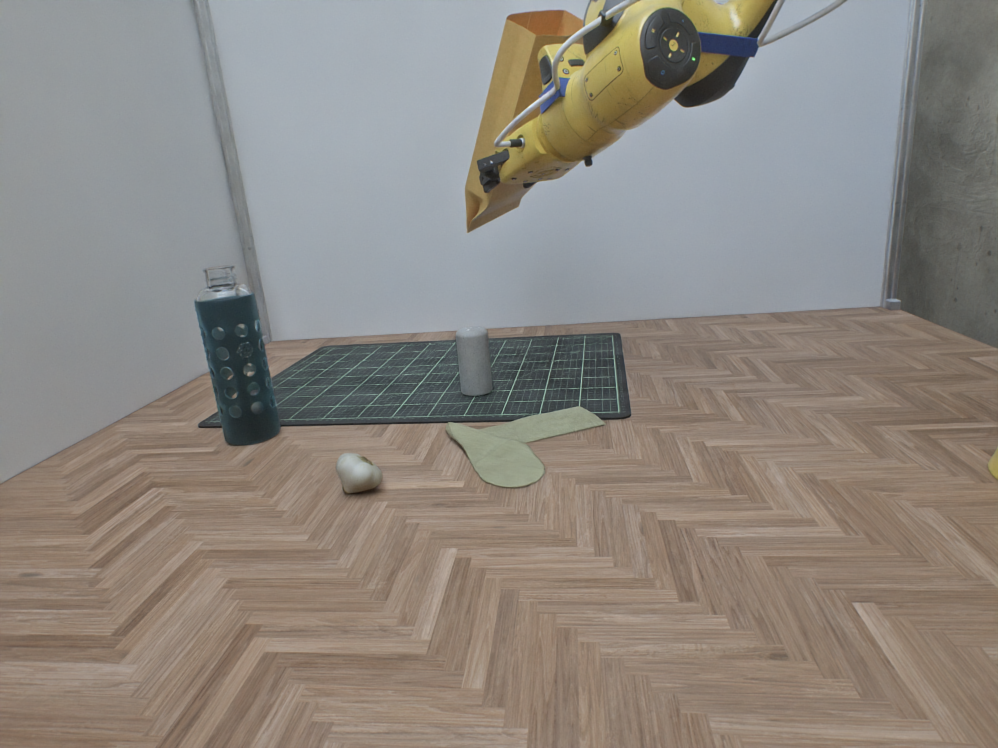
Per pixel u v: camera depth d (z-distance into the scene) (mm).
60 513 671
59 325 860
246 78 1255
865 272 1223
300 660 425
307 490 673
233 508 648
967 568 457
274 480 705
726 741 338
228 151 1287
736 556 495
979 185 1162
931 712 344
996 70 1103
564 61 724
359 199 1299
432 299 1344
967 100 1187
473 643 427
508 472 668
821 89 1139
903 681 366
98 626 480
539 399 880
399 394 956
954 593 433
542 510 590
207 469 751
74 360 882
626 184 1228
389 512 612
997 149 1109
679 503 581
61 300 865
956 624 405
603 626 432
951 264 1260
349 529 587
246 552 564
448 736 356
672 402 832
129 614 491
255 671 419
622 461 675
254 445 813
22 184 811
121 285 980
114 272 967
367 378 1054
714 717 353
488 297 1328
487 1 1162
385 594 487
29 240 818
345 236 1326
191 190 1172
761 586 458
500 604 464
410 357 1163
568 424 782
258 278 1370
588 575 488
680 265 1261
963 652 382
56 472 783
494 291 1323
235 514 635
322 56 1225
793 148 1174
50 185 855
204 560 557
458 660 413
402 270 1333
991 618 408
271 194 1318
